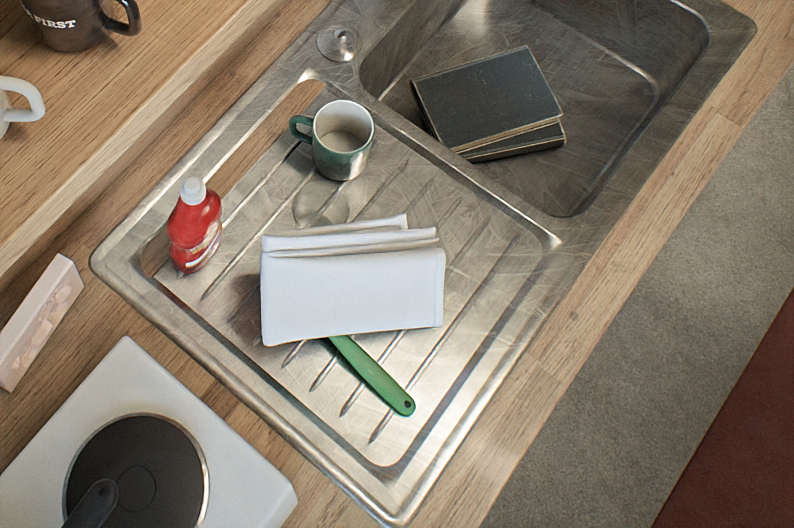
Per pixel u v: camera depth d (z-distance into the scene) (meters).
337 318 1.275
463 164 1.451
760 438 2.154
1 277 1.338
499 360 1.317
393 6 1.586
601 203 1.422
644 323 2.269
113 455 1.185
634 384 2.207
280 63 1.534
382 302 1.292
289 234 1.271
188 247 1.283
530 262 1.387
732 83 1.517
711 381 2.212
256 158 1.460
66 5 0.841
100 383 1.234
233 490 1.175
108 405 1.221
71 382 1.309
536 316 1.343
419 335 1.339
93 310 1.354
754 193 2.419
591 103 1.695
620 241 1.398
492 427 1.280
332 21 1.573
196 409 1.218
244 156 1.462
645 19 1.647
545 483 2.112
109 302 1.359
